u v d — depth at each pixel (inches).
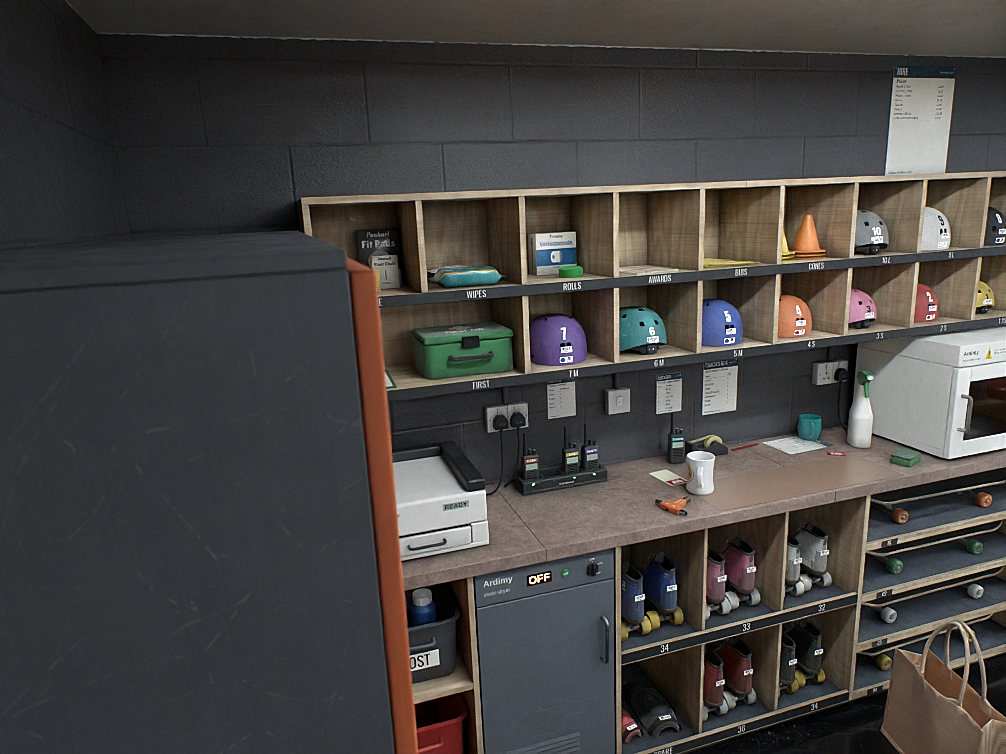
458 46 79.67
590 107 86.07
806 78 94.60
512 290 74.50
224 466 16.90
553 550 74.67
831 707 97.40
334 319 16.96
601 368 79.90
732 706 92.96
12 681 16.46
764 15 74.35
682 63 88.57
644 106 88.24
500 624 75.26
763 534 89.97
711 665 89.10
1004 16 79.71
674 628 87.09
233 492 17.11
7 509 15.63
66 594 16.41
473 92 81.30
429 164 81.52
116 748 17.58
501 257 80.72
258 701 18.50
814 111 96.11
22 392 15.22
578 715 81.31
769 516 88.36
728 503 83.29
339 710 19.31
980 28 85.09
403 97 79.02
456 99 80.88
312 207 78.10
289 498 17.57
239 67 73.29
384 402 18.41
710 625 87.36
